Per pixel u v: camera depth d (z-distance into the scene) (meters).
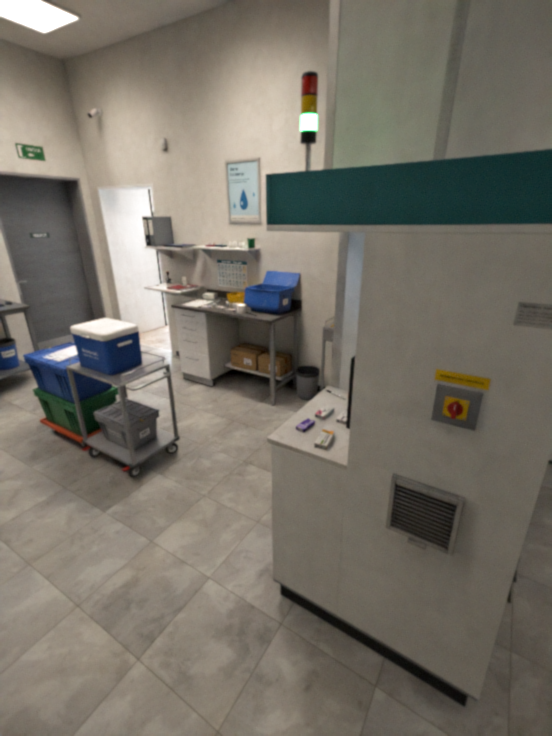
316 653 1.662
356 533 1.478
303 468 1.520
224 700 1.512
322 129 3.199
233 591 1.929
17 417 3.620
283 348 4.154
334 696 1.521
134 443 2.794
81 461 2.959
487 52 1.147
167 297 4.899
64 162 4.719
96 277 5.349
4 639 1.745
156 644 1.705
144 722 1.456
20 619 1.825
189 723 1.450
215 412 3.663
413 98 1.277
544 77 1.100
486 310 0.987
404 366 1.154
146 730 1.435
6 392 4.134
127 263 5.488
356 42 1.316
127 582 1.987
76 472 2.834
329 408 1.766
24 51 4.198
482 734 1.421
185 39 3.613
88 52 4.293
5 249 4.367
